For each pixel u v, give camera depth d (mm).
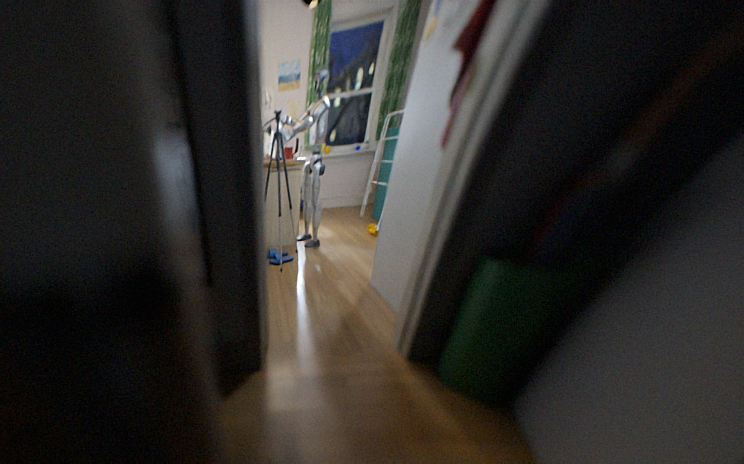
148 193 223
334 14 3108
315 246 2556
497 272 820
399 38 3180
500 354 876
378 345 1251
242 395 1057
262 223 1002
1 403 1160
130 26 197
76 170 180
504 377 906
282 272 2080
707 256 595
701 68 567
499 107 746
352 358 1188
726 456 522
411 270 1087
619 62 743
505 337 850
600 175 760
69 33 164
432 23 1138
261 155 894
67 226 187
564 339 796
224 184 824
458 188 849
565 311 1054
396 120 3502
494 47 753
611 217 904
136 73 202
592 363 712
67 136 172
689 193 652
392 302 1517
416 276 1041
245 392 1069
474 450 835
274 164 2257
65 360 229
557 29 694
